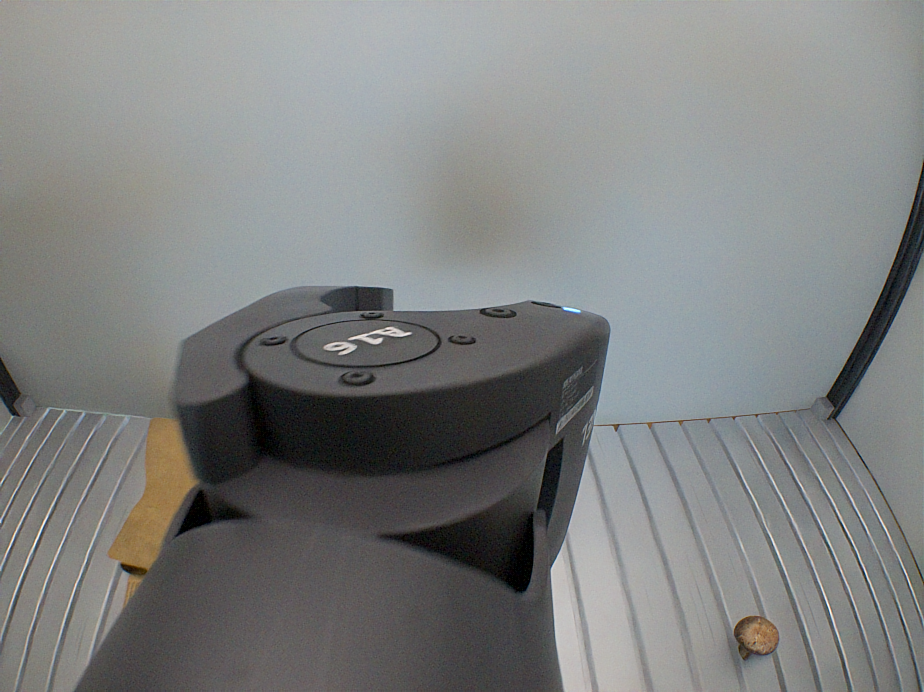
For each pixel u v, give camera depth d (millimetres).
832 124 227
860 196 267
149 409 446
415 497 53
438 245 330
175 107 240
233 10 199
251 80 237
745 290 352
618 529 360
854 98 202
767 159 265
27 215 269
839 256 317
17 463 359
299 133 267
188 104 241
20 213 266
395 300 361
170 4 184
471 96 255
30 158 233
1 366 386
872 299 349
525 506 60
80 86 207
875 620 205
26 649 186
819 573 277
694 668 242
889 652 168
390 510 50
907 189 244
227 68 228
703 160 275
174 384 51
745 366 418
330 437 54
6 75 169
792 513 345
